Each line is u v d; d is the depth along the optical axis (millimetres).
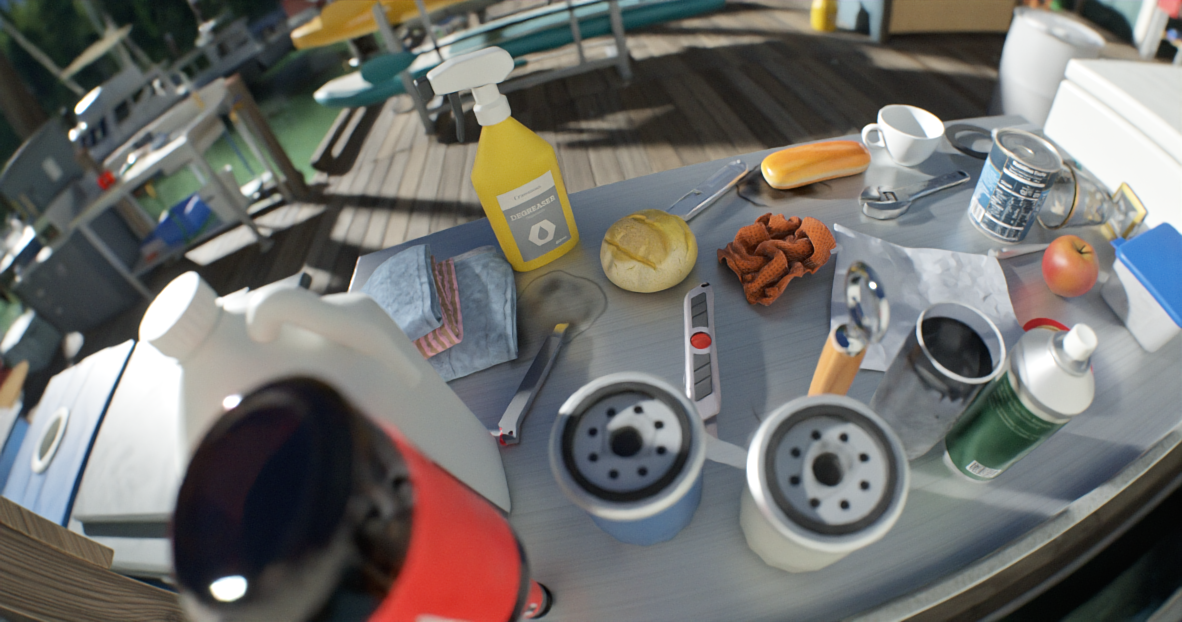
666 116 2469
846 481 225
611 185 624
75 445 567
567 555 333
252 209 3018
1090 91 527
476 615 150
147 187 1929
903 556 277
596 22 2651
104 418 619
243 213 2321
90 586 195
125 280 2483
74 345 2623
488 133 420
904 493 208
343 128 3363
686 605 294
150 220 2622
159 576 409
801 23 3242
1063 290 348
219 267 2567
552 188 481
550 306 503
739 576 299
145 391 580
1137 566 836
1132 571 830
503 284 498
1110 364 307
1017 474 284
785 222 483
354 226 2400
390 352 233
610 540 336
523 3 5293
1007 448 246
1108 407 285
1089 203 364
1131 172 485
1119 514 775
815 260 435
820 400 253
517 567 187
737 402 390
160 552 403
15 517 151
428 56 2857
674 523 281
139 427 527
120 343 2358
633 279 461
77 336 2715
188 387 176
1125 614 579
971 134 574
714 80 2688
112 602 209
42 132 1757
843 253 436
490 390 447
